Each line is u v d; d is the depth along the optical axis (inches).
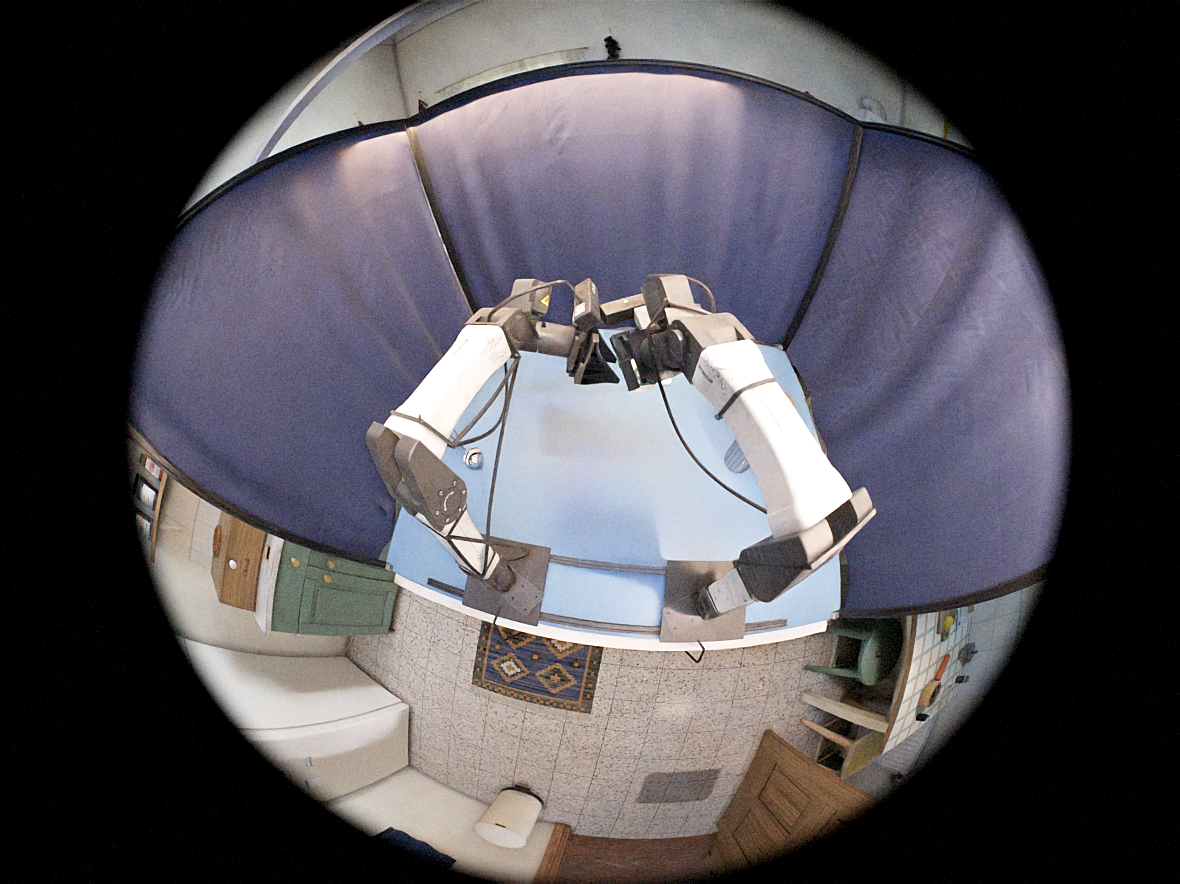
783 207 19.31
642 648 18.25
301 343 12.57
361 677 26.73
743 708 27.51
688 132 14.36
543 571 21.67
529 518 25.46
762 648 34.51
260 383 9.16
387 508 24.71
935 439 9.89
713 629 17.64
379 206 15.51
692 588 19.94
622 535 24.07
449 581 21.93
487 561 15.12
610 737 27.32
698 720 27.77
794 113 8.10
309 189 6.59
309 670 16.12
